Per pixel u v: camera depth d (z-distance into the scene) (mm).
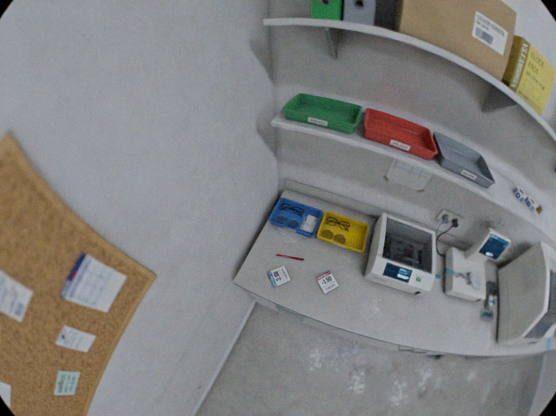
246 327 1474
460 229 780
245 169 759
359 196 992
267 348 1361
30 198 124
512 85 172
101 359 259
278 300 803
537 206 338
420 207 838
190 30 287
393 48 419
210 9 293
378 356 1225
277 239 988
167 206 438
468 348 504
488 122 383
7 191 81
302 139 882
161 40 245
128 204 327
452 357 1024
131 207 336
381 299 764
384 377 1095
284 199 1095
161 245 450
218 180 614
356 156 819
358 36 442
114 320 313
